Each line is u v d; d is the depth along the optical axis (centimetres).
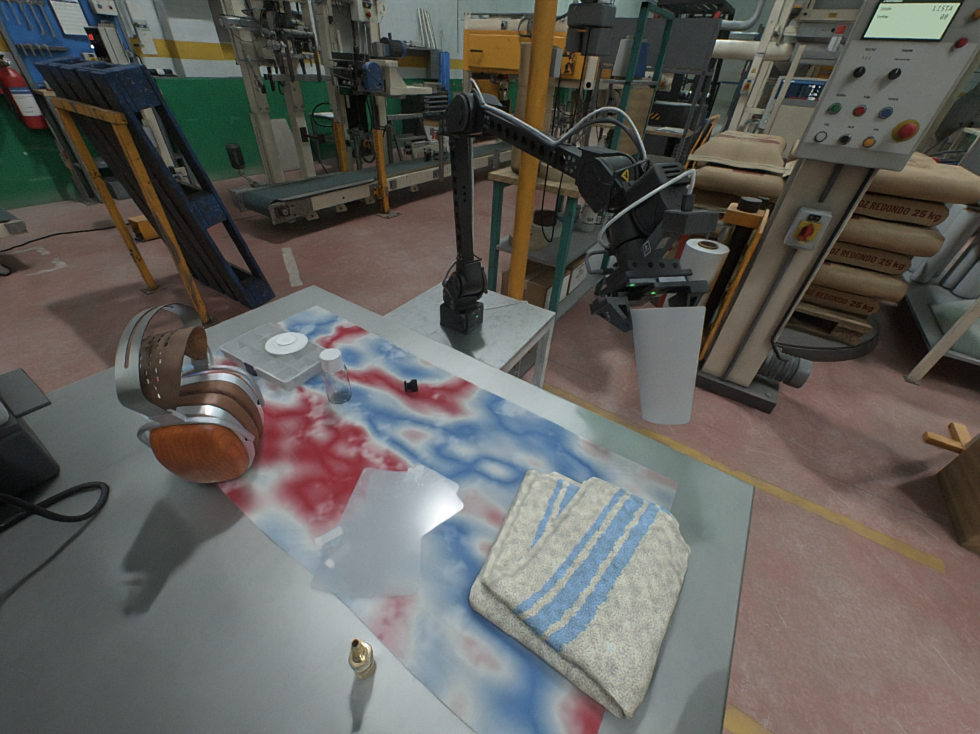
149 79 164.7
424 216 399.9
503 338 112.5
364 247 327.9
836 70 122.3
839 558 134.3
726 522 48.9
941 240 191.7
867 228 204.2
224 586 40.1
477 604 38.4
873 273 215.1
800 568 130.8
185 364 67.4
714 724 33.6
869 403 200.8
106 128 186.7
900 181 189.3
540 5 127.4
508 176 187.2
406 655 36.2
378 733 32.0
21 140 345.4
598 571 40.0
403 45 379.2
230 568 41.5
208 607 38.6
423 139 663.1
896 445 178.2
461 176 92.5
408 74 650.8
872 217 207.8
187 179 331.9
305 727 32.1
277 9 282.2
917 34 110.5
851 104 123.9
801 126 293.9
